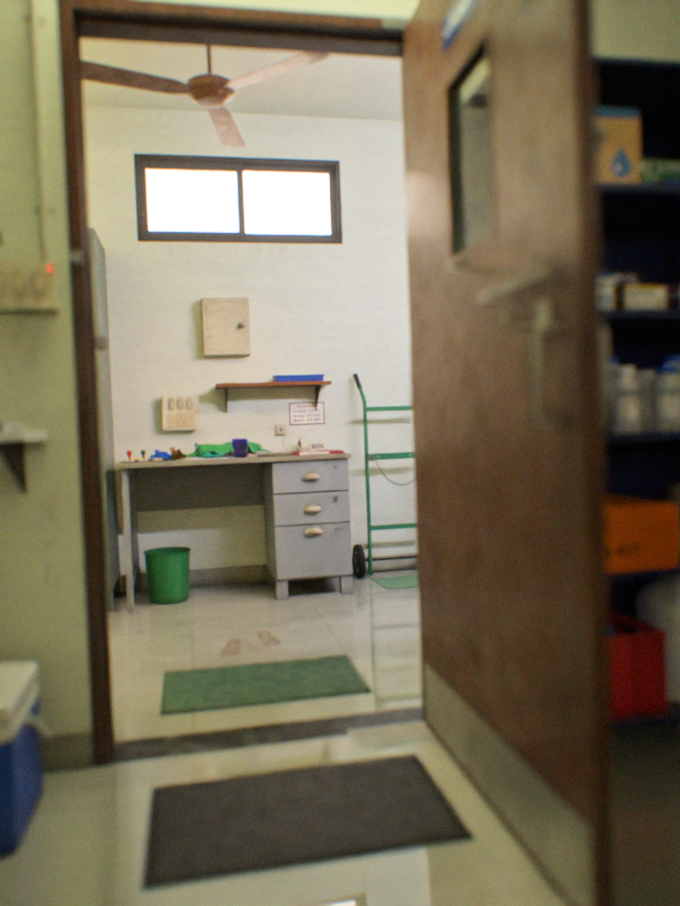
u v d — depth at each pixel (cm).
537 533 138.9
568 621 128.5
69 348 194.7
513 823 155.5
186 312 420.0
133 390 415.4
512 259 144.5
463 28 164.4
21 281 185.5
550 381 131.2
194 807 174.1
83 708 197.8
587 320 120.1
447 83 174.9
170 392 419.4
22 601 194.1
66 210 193.7
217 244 422.4
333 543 385.6
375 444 443.8
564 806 132.7
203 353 422.5
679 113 213.5
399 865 149.0
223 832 162.9
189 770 194.2
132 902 140.4
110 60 357.9
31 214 192.0
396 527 430.3
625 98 202.1
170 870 149.4
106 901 141.0
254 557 431.3
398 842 156.3
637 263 224.8
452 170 177.7
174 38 209.2
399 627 323.2
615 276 210.4
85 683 197.8
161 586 381.5
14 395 192.4
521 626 147.7
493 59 149.3
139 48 347.8
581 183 119.3
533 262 135.7
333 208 438.8
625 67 184.1
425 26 189.7
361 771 189.0
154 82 304.9
